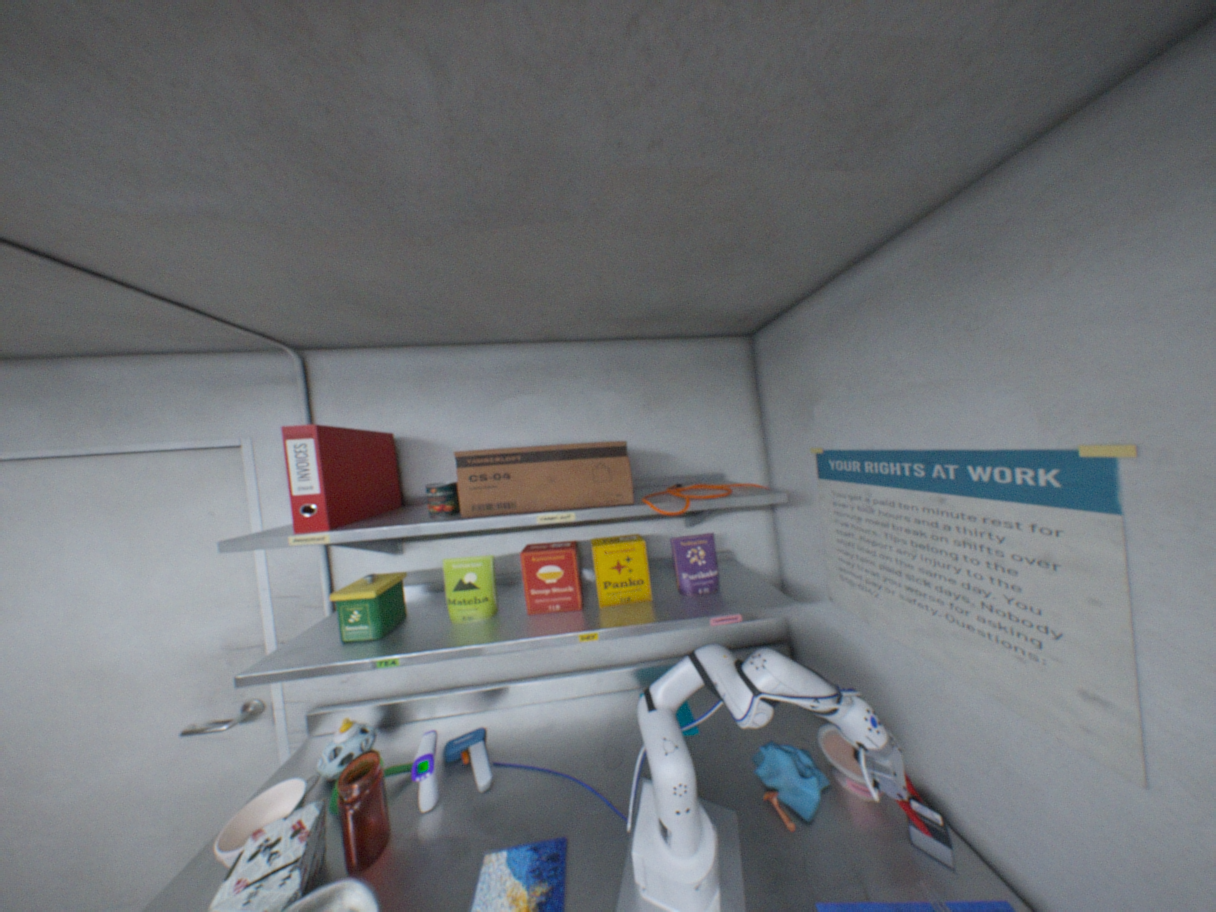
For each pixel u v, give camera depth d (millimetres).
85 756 771
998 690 445
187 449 812
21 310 550
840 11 234
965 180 403
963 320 436
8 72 236
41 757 761
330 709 794
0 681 755
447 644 588
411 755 716
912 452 523
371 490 699
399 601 683
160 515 793
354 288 552
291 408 813
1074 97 308
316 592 815
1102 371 327
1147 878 337
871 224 475
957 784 517
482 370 863
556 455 610
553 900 466
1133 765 336
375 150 313
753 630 935
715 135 322
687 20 233
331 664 552
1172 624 304
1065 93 304
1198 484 283
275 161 317
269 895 439
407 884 497
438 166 334
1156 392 298
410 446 842
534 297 626
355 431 670
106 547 780
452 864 518
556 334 828
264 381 808
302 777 682
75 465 775
